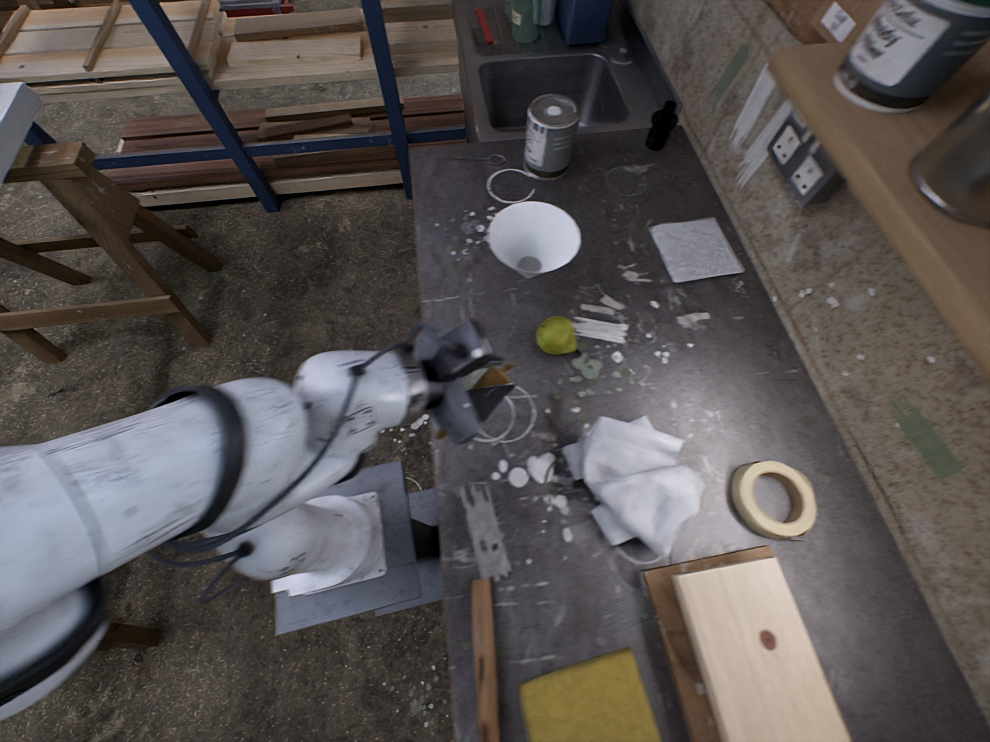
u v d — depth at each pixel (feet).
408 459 5.031
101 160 5.589
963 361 1.657
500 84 4.044
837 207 2.109
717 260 2.736
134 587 4.417
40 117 7.654
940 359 1.737
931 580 1.881
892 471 1.997
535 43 4.008
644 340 2.487
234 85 5.164
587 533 2.022
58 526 0.611
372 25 4.581
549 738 1.669
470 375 2.376
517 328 2.513
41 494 0.610
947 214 0.997
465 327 1.251
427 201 2.953
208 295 6.016
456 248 2.768
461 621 1.859
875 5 1.733
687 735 1.696
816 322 2.318
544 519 2.047
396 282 6.151
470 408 1.397
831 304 2.211
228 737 3.897
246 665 4.136
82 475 0.652
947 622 1.836
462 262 2.723
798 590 1.926
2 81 4.766
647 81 3.700
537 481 2.125
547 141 2.768
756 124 2.573
